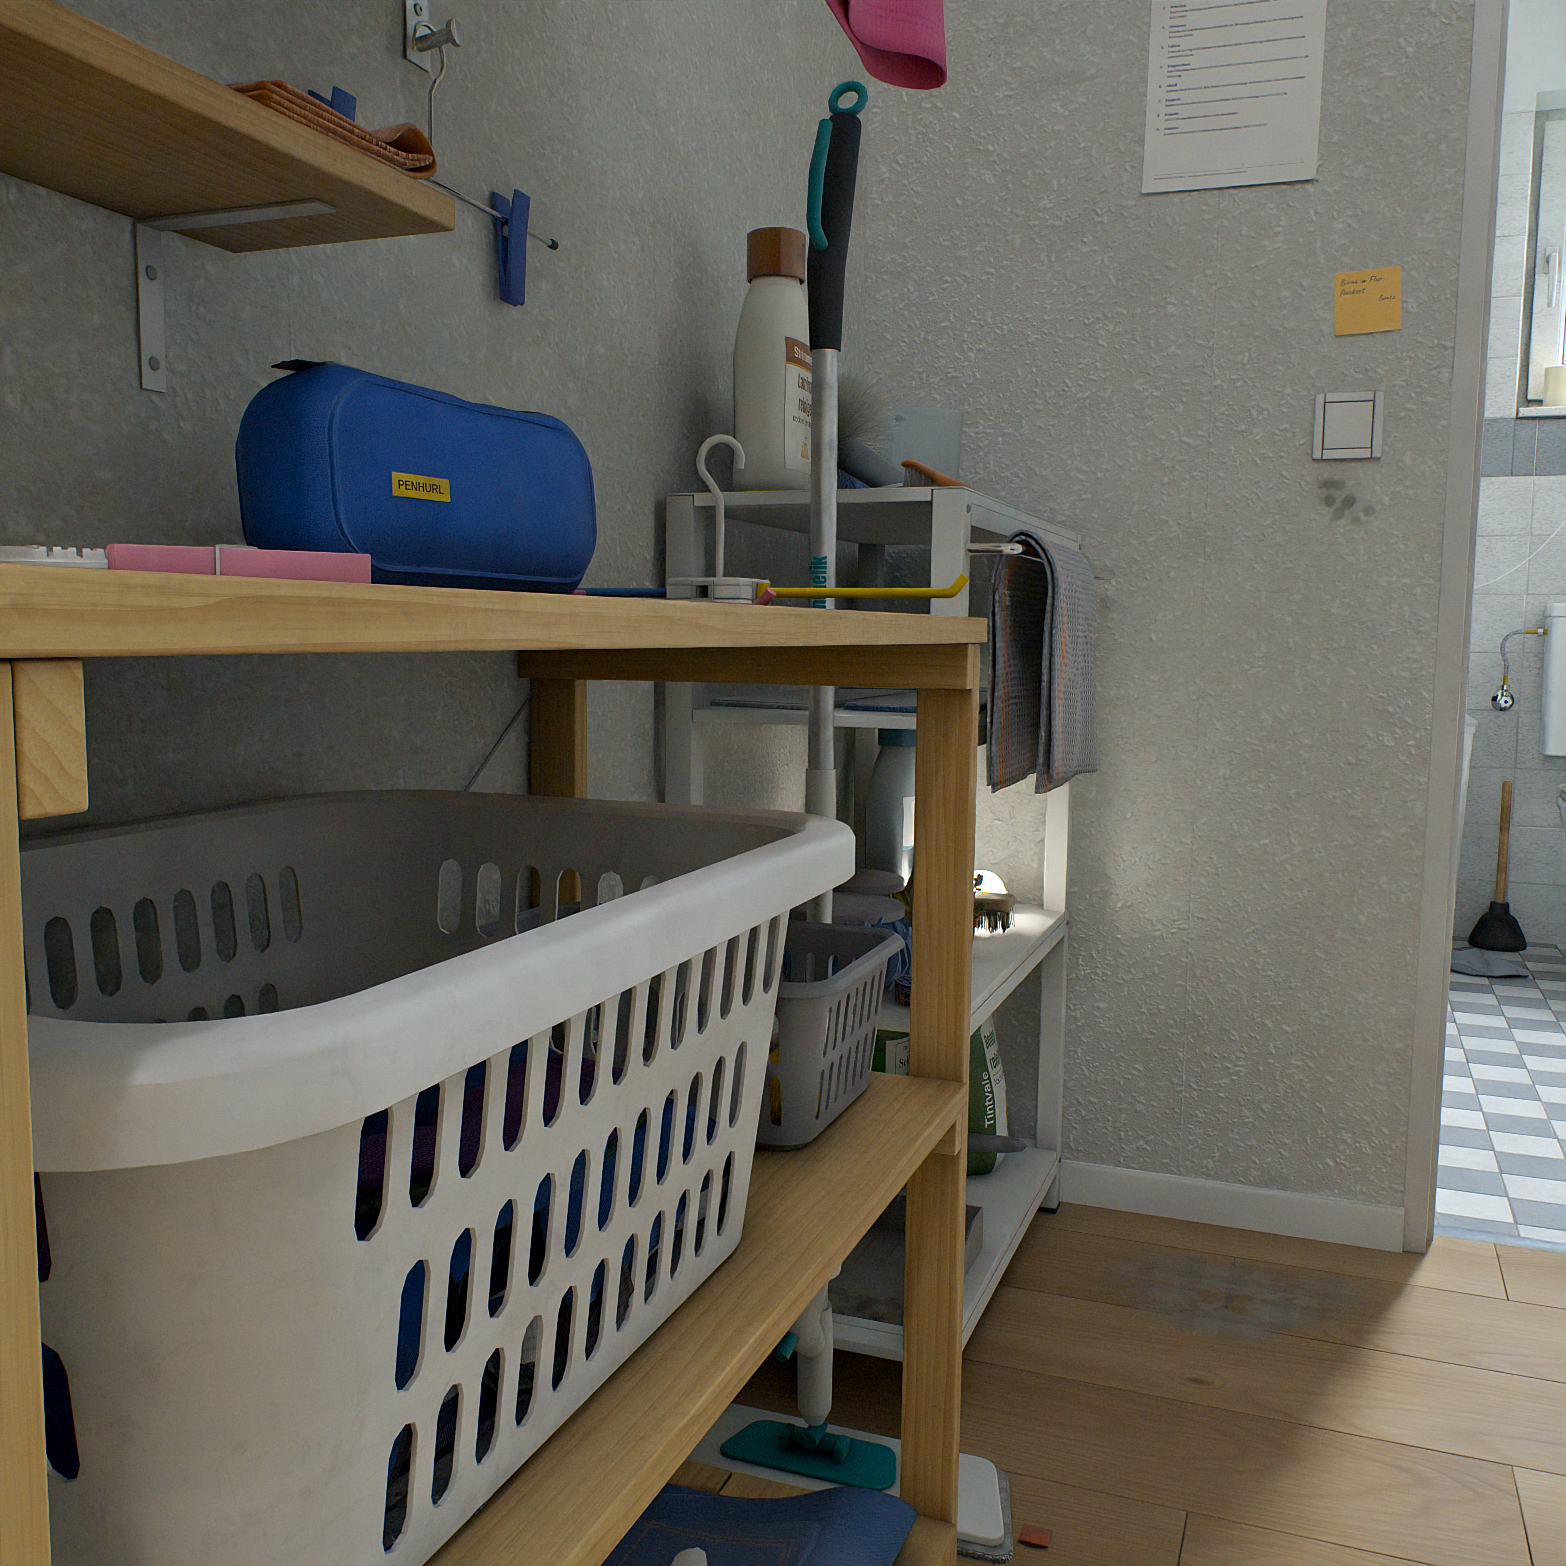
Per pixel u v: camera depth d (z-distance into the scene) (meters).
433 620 0.427
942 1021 1.112
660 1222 0.700
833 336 1.225
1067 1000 1.996
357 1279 0.455
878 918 1.469
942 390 1.978
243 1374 0.430
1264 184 1.808
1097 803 1.955
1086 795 1.959
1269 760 1.870
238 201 0.768
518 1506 0.567
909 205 1.970
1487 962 3.432
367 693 1.020
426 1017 0.425
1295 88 1.784
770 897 0.682
